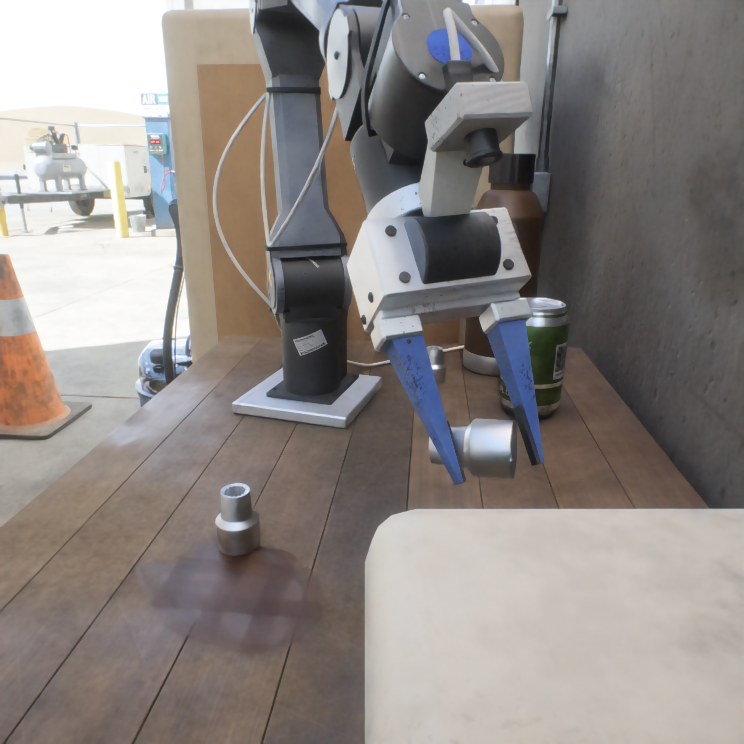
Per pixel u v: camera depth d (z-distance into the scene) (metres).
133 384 2.996
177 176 0.979
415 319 0.315
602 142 0.908
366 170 0.344
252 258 1.002
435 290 0.309
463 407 0.675
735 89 0.512
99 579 0.393
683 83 0.620
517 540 0.127
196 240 1.008
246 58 0.909
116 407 2.716
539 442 0.314
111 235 8.914
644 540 0.127
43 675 0.320
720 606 0.108
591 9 1.000
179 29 0.904
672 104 0.647
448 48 0.287
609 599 0.110
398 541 0.129
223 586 0.387
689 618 0.106
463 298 0.329
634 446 0.585
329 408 0.636
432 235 0.299
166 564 0.409
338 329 0.663
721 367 0.519
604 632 0.102
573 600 0.110
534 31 1.573
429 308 0.322
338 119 0.919
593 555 0.122
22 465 2.194
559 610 0.107
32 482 2.079
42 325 4.049
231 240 0.996
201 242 1.008
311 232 0.627
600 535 0.129
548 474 0.531
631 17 0.793
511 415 0.655
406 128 0.303
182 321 4.176
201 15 0.897
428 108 0.287
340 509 0.475
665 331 0.644
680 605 0.109
